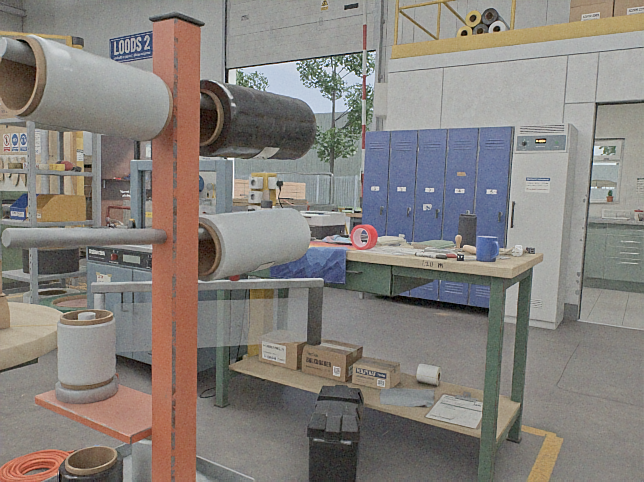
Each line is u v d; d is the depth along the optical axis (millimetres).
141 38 11921
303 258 2371
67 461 900
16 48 548
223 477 1063
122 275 3151
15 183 6359
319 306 1118
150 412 841
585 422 2731
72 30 13267
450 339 4222
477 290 5011
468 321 4849
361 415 2166
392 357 3708
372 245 2297
